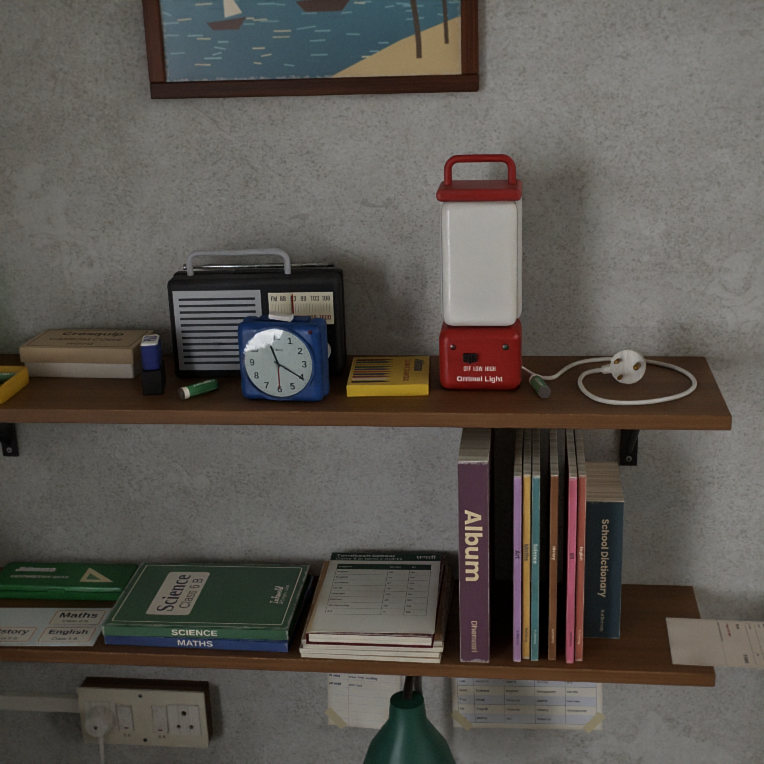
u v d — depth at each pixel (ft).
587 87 4.636
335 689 5.632
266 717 5.732
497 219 4.360
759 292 4.807
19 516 5.544
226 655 4.815
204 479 5.369
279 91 4.730
